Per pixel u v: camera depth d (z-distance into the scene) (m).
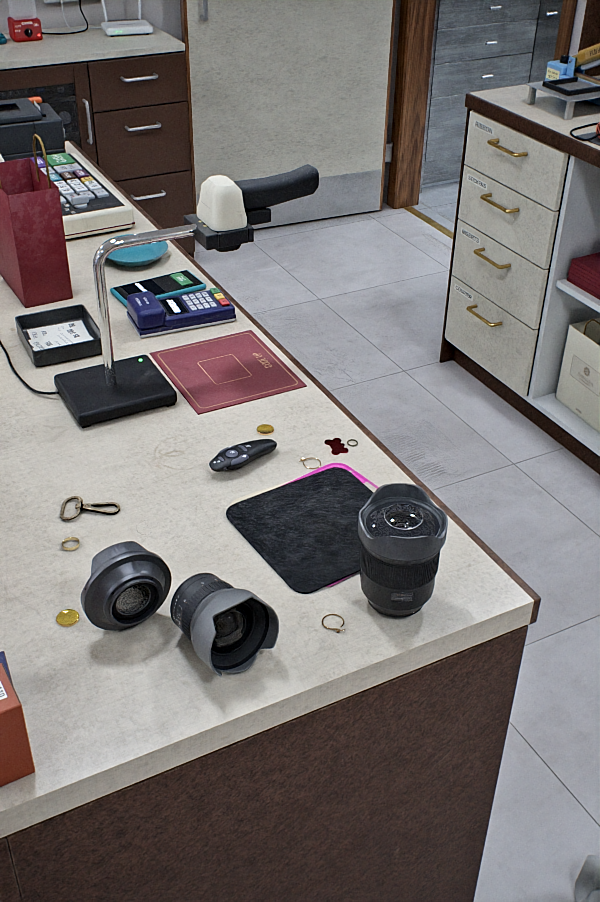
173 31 3.916
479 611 1.129
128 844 1.024
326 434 1.417
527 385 3.027
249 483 1.319
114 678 1.040
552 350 2.966
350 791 1.172
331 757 1.117
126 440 1.397
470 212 3.040
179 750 0.984
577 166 2.634
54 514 1.260
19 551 1.201
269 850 1.156
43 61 3.361
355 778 1.163
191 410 1.463
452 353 3.430
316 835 1.187
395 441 3.033
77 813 0.961
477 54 4.490
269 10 3.853
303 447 1.389
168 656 1.066
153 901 1.098
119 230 2.002
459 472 2.908
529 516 2.745
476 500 2.800
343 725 1.095
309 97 4.108
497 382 3.243
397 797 1.231
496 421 3.133
